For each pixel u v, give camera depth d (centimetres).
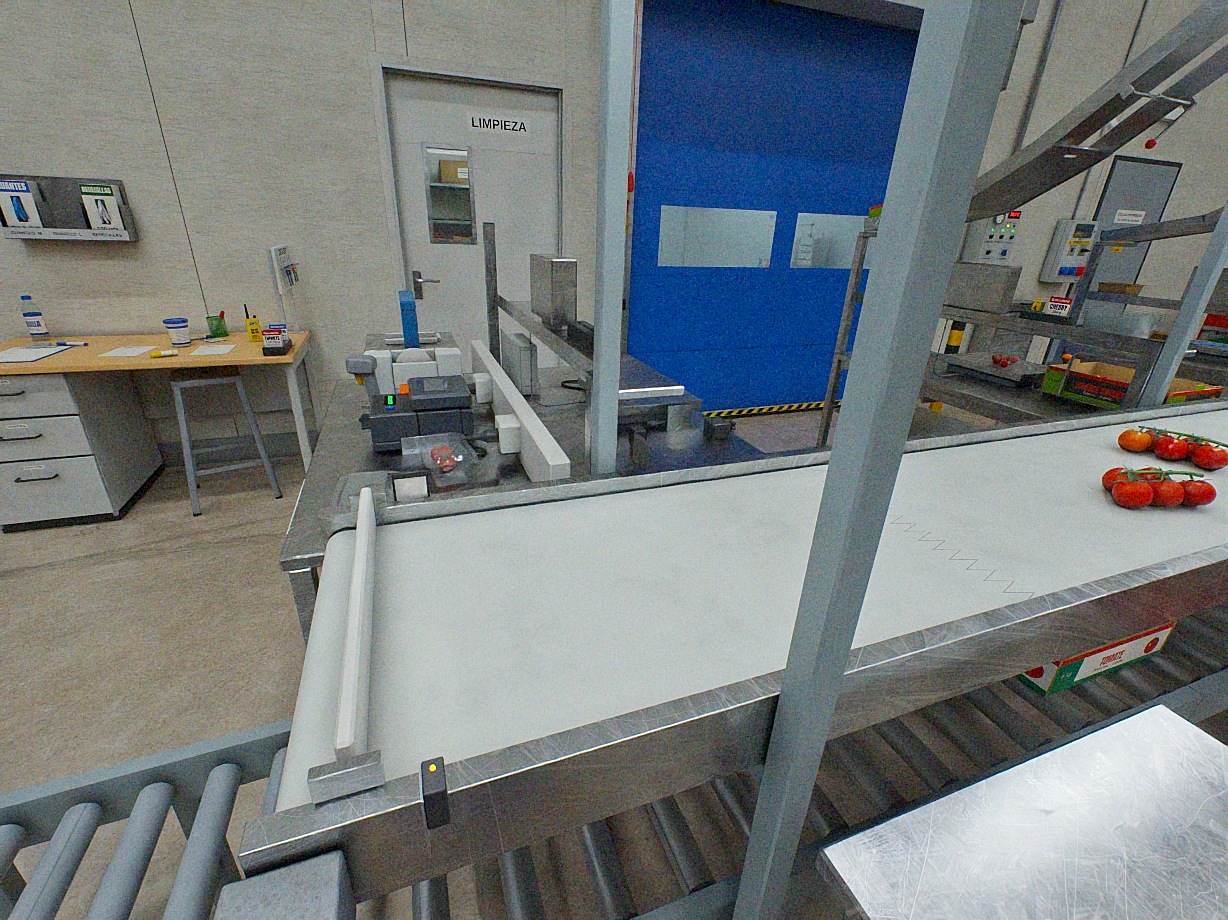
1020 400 213.7
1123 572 80.5
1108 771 64.6
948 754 157.8
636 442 141.6
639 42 304.2
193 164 268.3
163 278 281.1
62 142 249.6
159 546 240.6
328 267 304.6
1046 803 60.7
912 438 130.7
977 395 218.3
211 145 267.9
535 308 170.7
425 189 310.8
